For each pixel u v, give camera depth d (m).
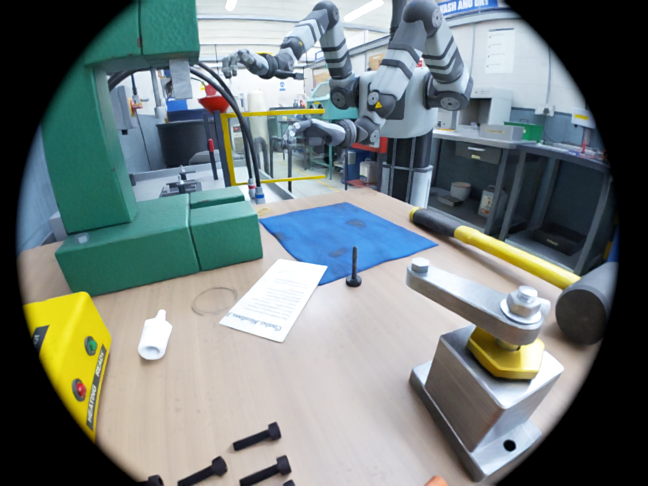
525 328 0.108
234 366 0.200
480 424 0.116
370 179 3.459
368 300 0.267
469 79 0.720
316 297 0.273
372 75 0.881
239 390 0.181
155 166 2.157
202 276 0.314
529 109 1.961
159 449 0.140
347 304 0.262
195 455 0.139
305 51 0.726
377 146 2.787
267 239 0.400
